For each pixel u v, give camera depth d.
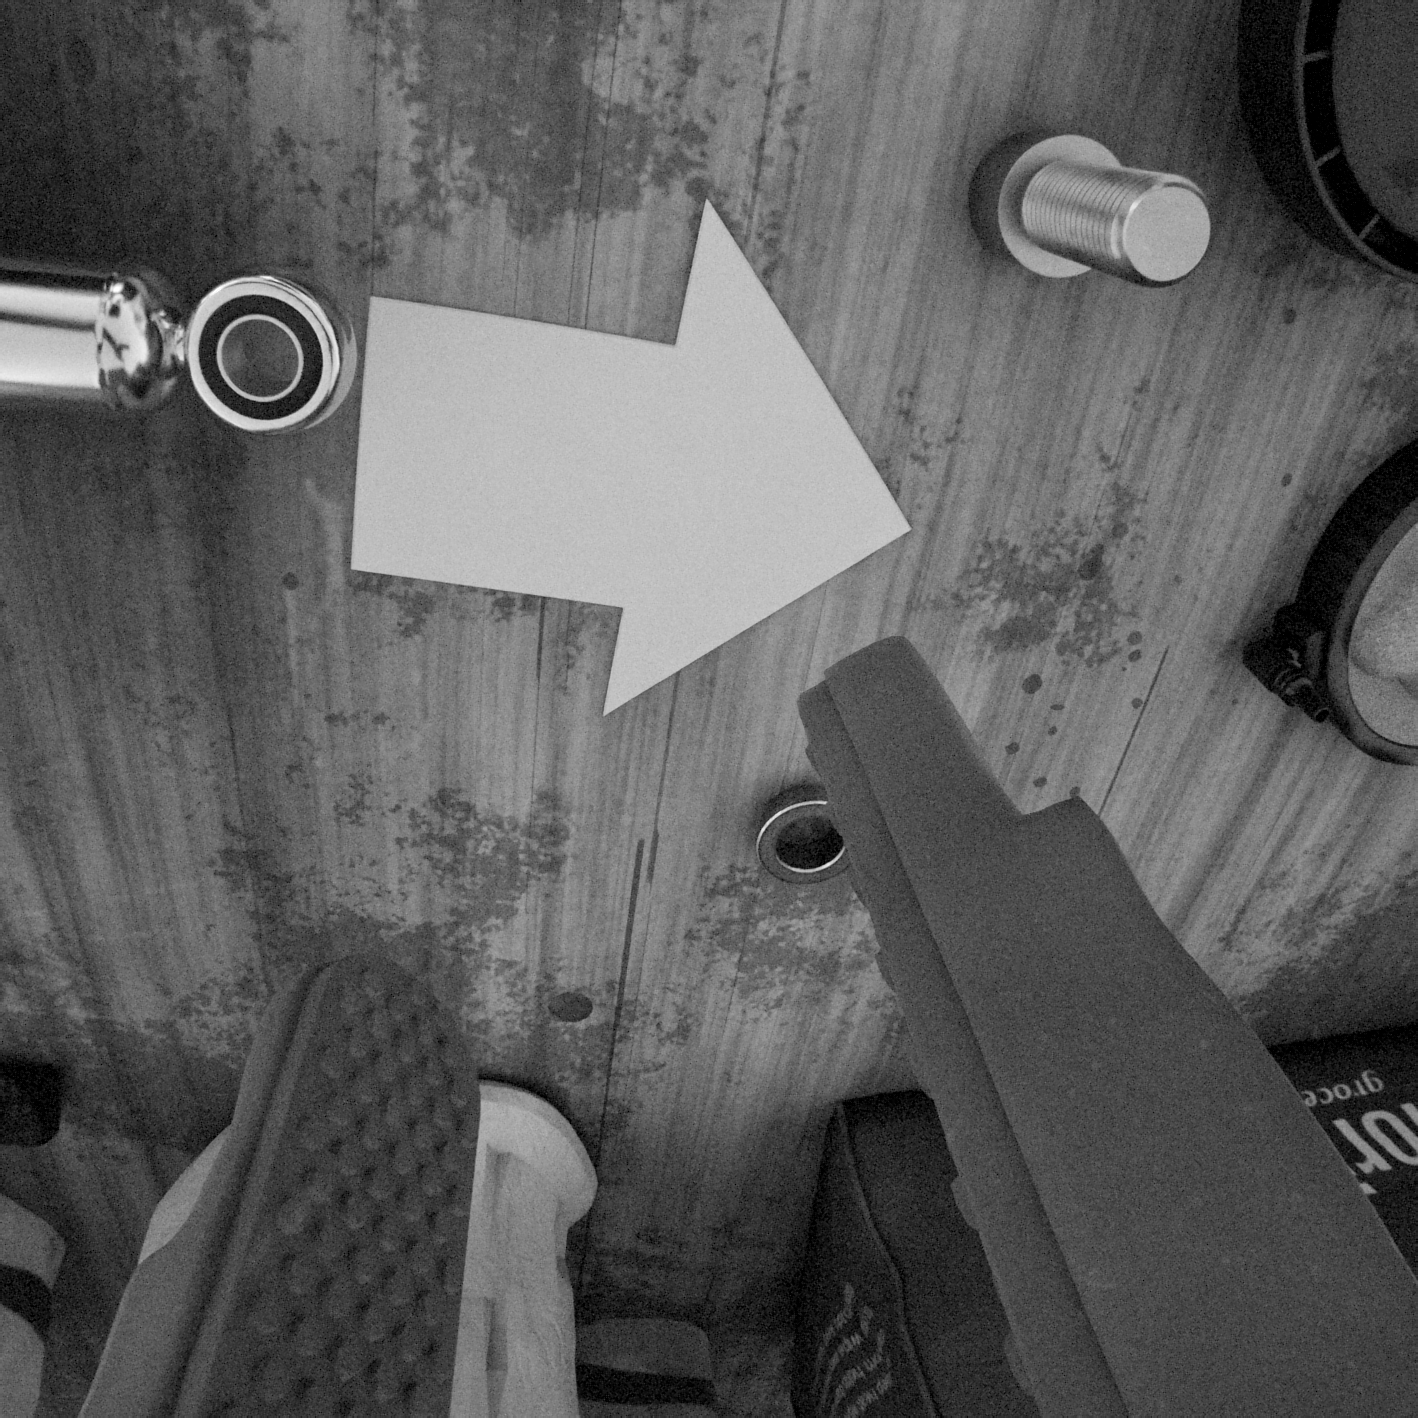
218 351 0.176
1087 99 0.207
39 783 0.275
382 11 0.187
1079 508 0.260
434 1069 0.101
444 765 0.284
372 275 0.214
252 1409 0.061
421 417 0.231
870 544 0.259
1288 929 0.359
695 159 0.209
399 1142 0.091
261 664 0.262
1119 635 0.282
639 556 0.255
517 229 0.213
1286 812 0.326
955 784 0.067
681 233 0.217
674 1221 0.420
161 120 0.192
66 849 0.288
